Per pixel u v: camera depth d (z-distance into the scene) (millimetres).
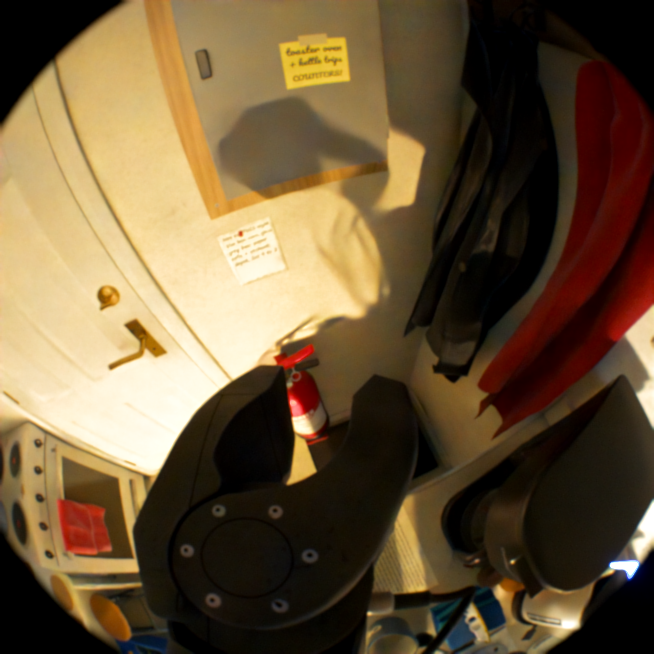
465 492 409
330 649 57
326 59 245
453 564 358
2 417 510
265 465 127
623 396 196
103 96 205
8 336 380
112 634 336
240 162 330
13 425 573
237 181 350
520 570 137
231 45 193
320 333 849
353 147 366
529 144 262
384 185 536
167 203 406
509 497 228
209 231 484
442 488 454
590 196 233
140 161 326
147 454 1134
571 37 92
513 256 401
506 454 467
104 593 691
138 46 169
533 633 170
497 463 461
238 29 176
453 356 592
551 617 148
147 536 52
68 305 443
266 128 304
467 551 342
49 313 425
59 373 551
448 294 494
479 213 387
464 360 606
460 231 456
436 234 520
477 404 827
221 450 89
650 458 139
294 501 69
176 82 248
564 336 405
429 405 1261
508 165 297
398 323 960
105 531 708
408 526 420
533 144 258
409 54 313
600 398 224
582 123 164
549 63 175
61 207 297
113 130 261
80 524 567
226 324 684
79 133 226
